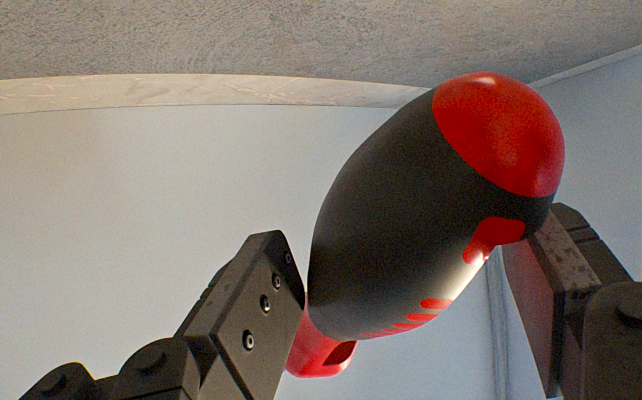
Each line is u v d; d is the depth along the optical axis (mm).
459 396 637
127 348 398
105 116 410
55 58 272
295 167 523
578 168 539
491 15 315
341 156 561
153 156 435
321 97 517
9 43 230
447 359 628
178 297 433
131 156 422
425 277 53
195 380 53
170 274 432
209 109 473
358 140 578
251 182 491
